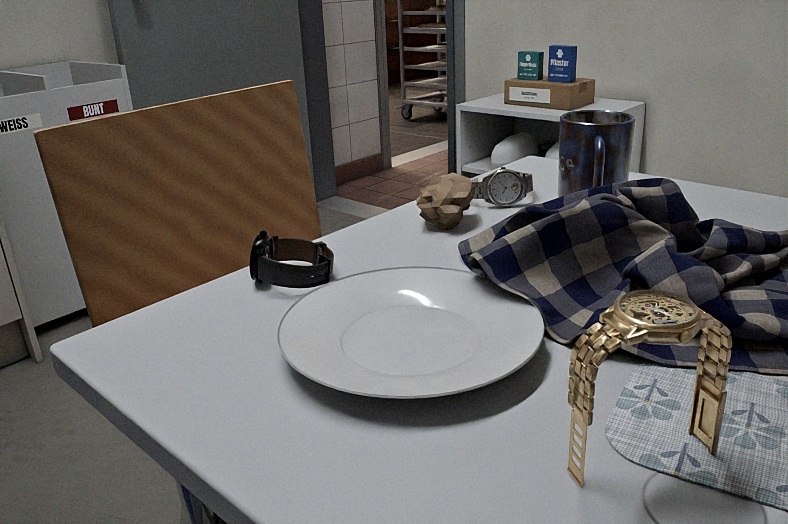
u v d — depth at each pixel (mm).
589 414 314
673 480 337
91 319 808
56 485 1405
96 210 797
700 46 1756
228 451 376
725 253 541
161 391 435
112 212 814
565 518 317
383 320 502
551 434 377
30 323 1848
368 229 703
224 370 456
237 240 967
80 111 1965
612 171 710
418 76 7030
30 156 1889
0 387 1776
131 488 1391
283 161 1021
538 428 382
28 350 1917
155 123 847
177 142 875
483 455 363
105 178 802
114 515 1318
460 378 408
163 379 449
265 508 333
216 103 916
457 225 702
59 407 1679
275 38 2713
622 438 367
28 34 2176
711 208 717
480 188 748
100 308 813
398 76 6801
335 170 3384
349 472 355
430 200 686
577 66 2020
